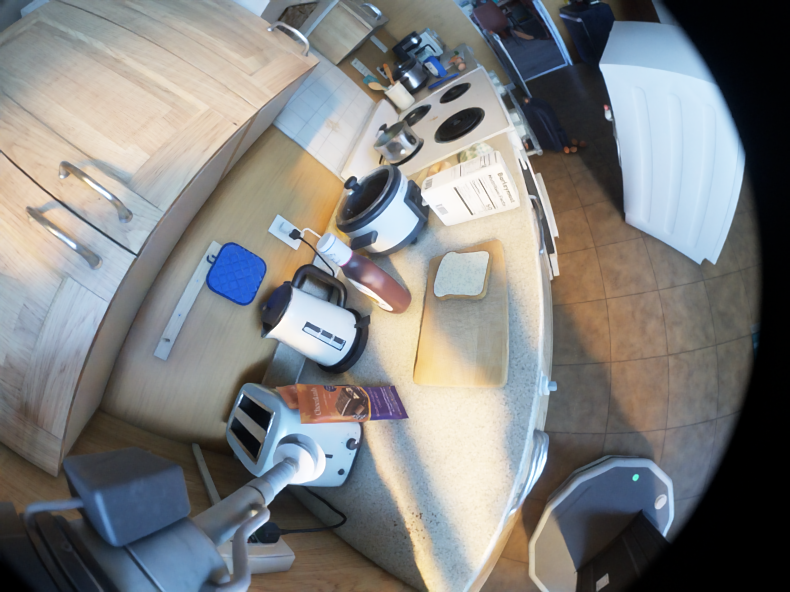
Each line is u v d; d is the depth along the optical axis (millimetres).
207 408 556
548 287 786
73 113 194
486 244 427
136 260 275
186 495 56
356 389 405
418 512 263
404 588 168
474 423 296
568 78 1186
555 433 634
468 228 502
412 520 259
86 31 166
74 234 208
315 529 263
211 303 614
